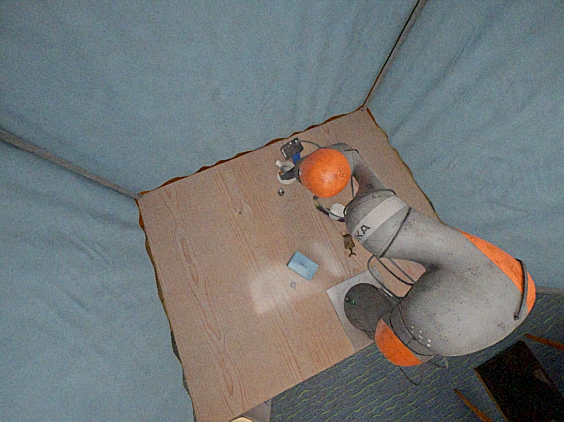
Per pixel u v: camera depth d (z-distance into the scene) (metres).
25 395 0.445
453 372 1.577
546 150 0.663
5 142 0.628
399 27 0.886
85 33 0.503
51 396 0.489
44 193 0.687
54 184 0.731
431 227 0.371
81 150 0.782
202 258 1.099
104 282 0.767
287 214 1.164
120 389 0.664
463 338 0.295
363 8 0.742
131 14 0.511
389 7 0.789
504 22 0.631
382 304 0.806
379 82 1.140
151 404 0.736
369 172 0.476
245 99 0.889
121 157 0.896
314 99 1.092
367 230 0.408
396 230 0.380
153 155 0.985
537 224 0.757
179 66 0.667
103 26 0.510
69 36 0.493
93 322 0.665
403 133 1.156
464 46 0.752
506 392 1.498
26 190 0.633
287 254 1.104
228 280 1.069
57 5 0.445
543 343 1.540
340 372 1.578
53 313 0.573
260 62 0.765
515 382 1.514
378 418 1.501
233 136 1.104
